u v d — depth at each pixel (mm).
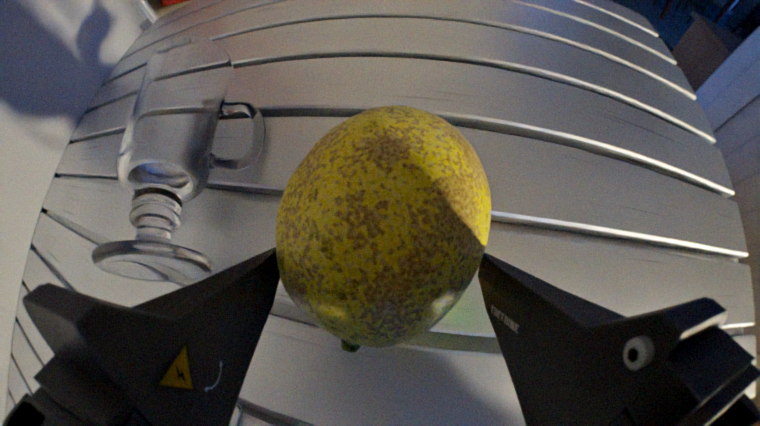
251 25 234
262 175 163
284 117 177
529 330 70
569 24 193
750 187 348
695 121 146
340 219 71
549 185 142
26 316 154
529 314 70
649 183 134
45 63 164
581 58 175
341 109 176
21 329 151
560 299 63
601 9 210
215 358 59
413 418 112
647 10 1488
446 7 207
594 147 152
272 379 123
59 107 214
